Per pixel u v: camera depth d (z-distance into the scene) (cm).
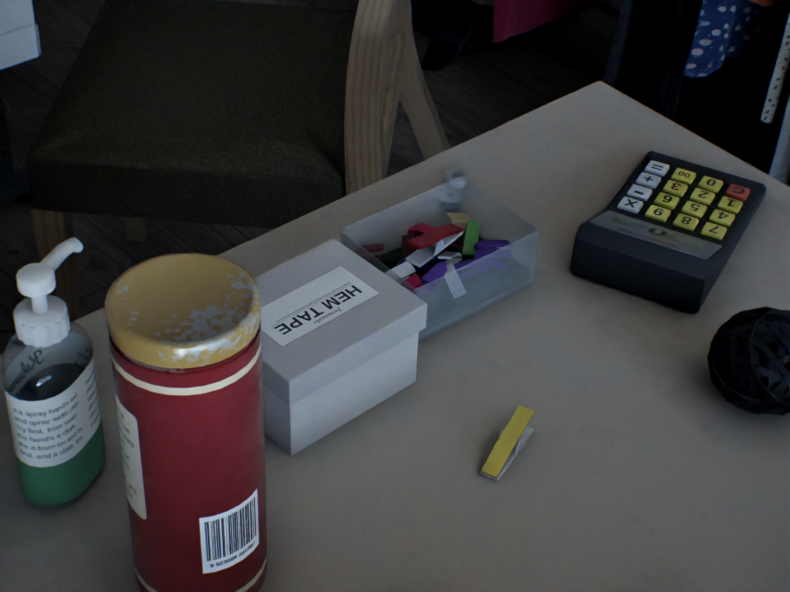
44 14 315.5
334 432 102.7
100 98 202.6
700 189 123.1
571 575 93.6
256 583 90.8
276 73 209.2
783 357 101.3
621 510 98.0
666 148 131.7
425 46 310.7
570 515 97.5
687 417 105.1
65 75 296.8
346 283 103.8
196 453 81.1
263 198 195.2
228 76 208.1
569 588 92.8
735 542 96.2
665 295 113.9
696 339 111.7
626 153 130.9
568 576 93.6
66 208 199.0
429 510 97.4
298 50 214.4
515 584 92.9
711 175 125.6
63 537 94.6
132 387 79.2
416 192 125.2
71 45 306.0
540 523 96.9
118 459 100.0
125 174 194.7
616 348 110.6
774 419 105.3
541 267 117.8
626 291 115.4
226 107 201.9
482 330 111.7
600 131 133.5
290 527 95.9
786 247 121.0
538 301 114.5
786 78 220.5
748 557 95.3
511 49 311.0
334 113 203.1
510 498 98.5
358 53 180.5
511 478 99.9
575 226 122.2
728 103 248.6
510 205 124.2
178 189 195.5
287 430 99.5
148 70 208.6
